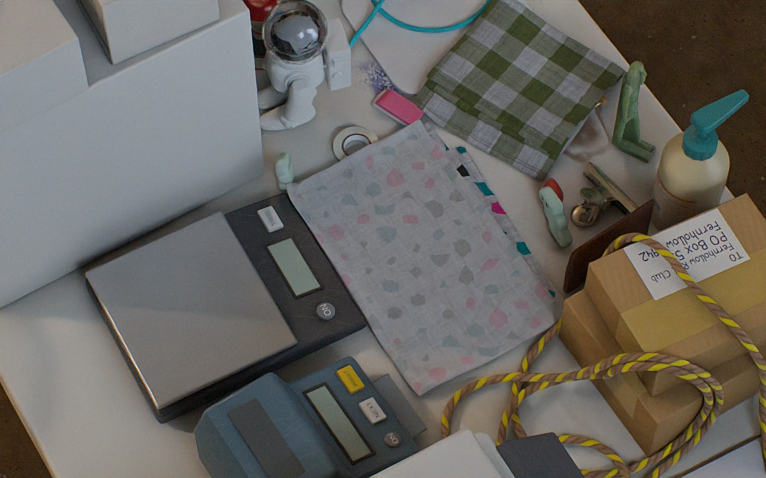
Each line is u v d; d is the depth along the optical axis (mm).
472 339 1893
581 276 1913
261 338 1855
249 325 1862
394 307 1911
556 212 1933
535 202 1978
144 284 1884
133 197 1889
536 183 1989
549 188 1942
